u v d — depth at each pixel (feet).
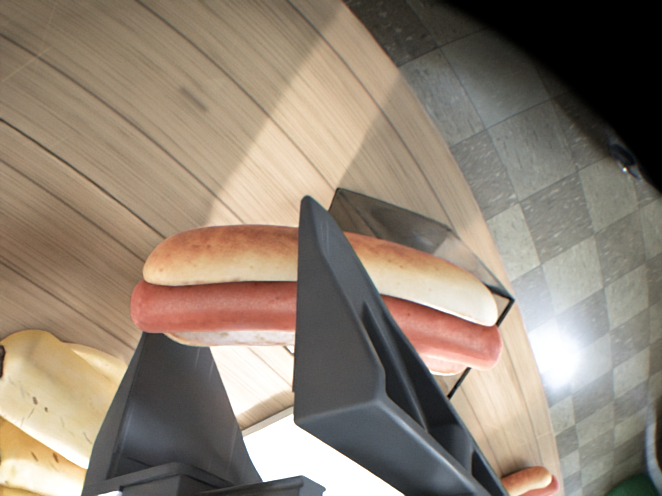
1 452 0.821
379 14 1.701
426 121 0.594
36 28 0.428
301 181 0.713
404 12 1.652
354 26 0.454
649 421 5.345
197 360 0.616
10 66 0.476
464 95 2.133
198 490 0.444
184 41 0.486
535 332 4.004
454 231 0.787
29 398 0.709
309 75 0.541
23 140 0.594
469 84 2.046
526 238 3.112
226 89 0.564
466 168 2.652
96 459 0.569
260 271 0.455
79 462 0.784
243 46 0.498
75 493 0.885
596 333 3.959
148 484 0.470
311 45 0.493
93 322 0.928
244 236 0.454
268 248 0.450
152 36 0.474
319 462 1.335
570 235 3.003
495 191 2.782
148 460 0.566
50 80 0.514
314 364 0.338
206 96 0.573
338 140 0.643
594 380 4.589
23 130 0.579
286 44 0.494
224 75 0.542
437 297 0.445
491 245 0.806
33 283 0.832
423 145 0.636
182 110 0.592
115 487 0.510
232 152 0.663
